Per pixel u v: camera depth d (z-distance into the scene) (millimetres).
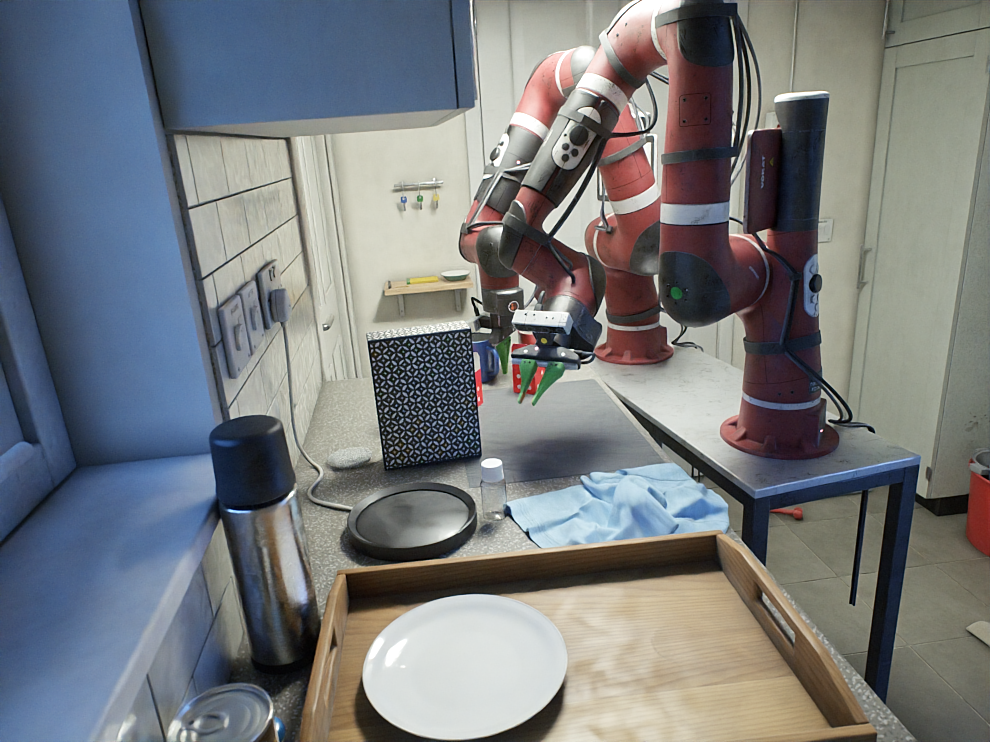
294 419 1152
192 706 545
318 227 2151
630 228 1535
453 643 728
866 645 1972
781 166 1161
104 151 691
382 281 2559
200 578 664
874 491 2769
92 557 599
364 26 708
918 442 2554
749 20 2429
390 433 1142
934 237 2375
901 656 1924
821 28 2466
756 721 615
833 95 2544
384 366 1106
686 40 1013
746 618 743
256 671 730
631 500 912
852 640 1995
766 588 709
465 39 724
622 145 1447
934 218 2366
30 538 637
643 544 831
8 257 690
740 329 2786
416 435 1152
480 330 2647
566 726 624
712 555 844
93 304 735
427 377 1126
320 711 611
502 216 1592
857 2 2453
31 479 690
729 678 665
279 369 1137
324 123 869
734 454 1277
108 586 556
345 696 676
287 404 1174
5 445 677
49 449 729
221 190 887
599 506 960
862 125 2590
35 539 635
